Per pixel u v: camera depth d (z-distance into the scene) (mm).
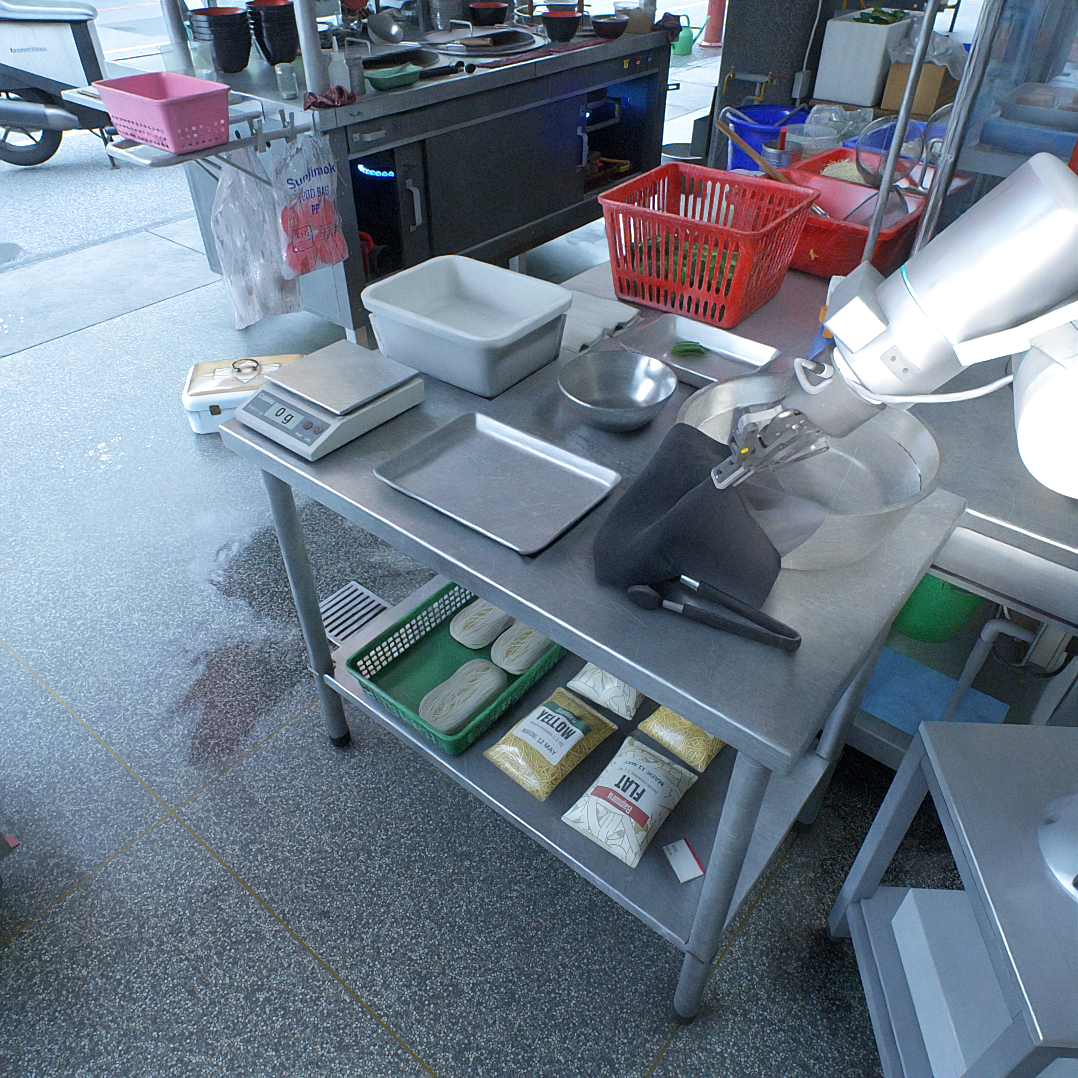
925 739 1011
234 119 2261
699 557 850
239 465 2388
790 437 753
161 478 2338
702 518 838
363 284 2543
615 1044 1230
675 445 928
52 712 1701
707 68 6840
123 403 2655
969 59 1384
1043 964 799
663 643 850
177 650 1834
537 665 1414
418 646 1543
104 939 1346
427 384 1263
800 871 1440
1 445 2465
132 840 1481
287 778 1581
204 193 2736
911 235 1752
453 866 1445
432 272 1358
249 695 1737
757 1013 1263
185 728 1671
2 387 2732
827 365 699
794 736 761
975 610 1573
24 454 2429
